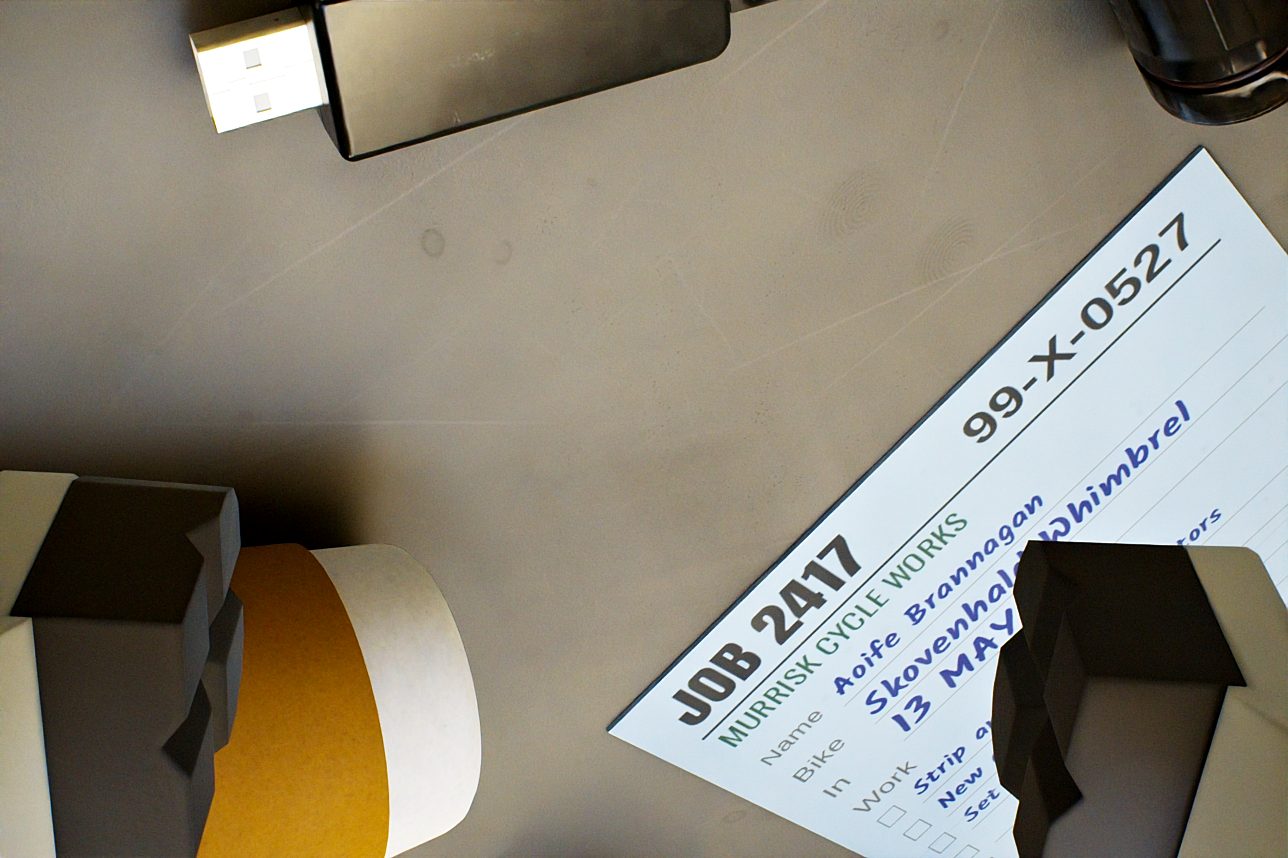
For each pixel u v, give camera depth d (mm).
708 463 318
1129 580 117
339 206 258
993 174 305
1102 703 109
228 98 230
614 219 279
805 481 331
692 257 289
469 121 239
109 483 116
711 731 362
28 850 109
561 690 338
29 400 256
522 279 278
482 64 235
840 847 407
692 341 300
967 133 297
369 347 274
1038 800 116
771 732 370
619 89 265
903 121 290
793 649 357
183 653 106
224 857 245
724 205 286
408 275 269
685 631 342
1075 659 110
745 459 321
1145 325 342
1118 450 361
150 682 106
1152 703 109
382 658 260
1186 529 387
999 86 294
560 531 313
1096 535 375
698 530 327
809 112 281
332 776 252
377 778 256
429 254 269
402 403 283
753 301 300
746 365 308
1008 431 344
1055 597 118
